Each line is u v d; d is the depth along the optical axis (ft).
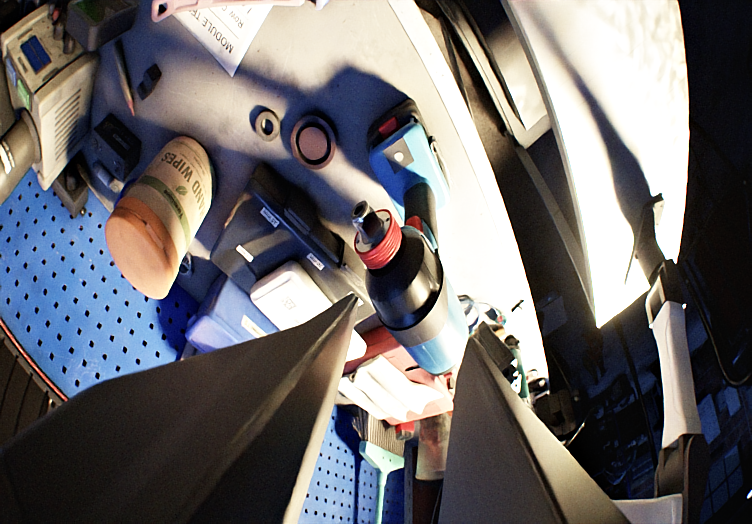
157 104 0.993
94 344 1.095
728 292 2.362
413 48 0.914
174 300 1.772
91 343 1.160
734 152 2.114
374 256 0.551
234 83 0.990
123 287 1.400
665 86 0.631
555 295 5.244
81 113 0.801
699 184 3.071
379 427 2.897
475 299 1.774
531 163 2.999
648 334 7.471
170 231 0.929
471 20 2.279
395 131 1.001
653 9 0.459
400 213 1.166
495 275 1.629
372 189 1.320
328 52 0.935
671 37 0.478
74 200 1.008
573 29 0.672
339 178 1.290
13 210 0.561
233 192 1.343
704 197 3.385
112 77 0.834
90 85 0.770
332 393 0.215
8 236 0.518
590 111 0.851
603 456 9.909
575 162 1.012
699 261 3.778
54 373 0.760
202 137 1.137
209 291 1.730
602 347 7.183
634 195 1.038
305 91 1.033
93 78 0.768
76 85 0.636
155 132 1.085
